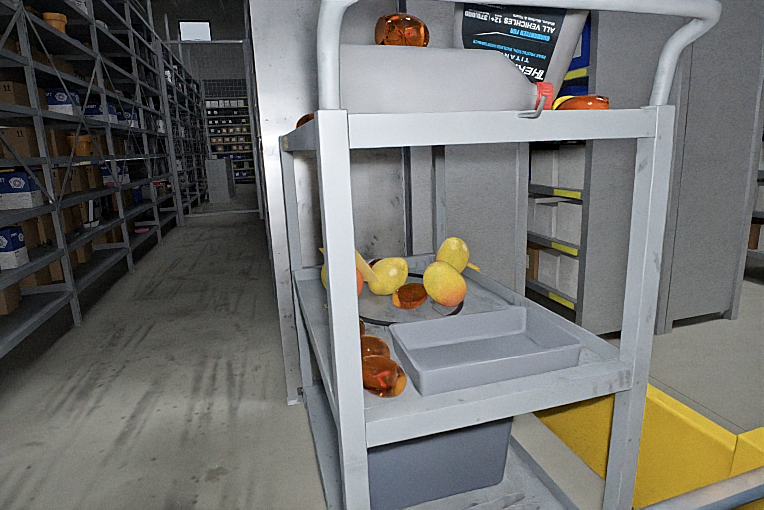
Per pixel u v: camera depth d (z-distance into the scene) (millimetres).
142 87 4734
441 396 581
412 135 472
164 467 1272
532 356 649
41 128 2156
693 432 733
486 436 883
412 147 1498
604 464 954
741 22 1770
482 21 602
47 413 1560
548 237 2060
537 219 2143
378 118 459
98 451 1348
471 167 1587
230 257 3820
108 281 3236
